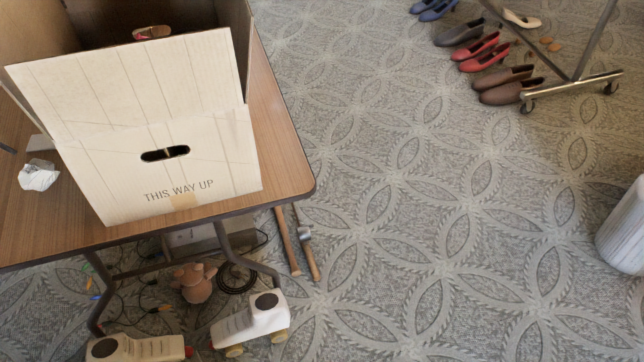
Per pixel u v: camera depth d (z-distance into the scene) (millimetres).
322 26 2741
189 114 755
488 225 1771
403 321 1525
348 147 2067
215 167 856
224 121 786
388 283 1617
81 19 994
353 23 2756
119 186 823
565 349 1455
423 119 2179
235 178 893
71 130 712
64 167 1000
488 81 2285
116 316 1560
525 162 1983
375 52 2552
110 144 753
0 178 982
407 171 1963
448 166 1977
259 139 1044
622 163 1966
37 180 925
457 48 2558
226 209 914
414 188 1901
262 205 921
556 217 1789
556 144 2050
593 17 2732
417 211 1822
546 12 2783
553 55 2492
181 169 835
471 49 2513
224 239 1216
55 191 955
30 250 861
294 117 2209
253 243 1727
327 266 1667
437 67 2447
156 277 1654
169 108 734
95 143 743
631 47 2522
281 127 1069
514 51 2526
